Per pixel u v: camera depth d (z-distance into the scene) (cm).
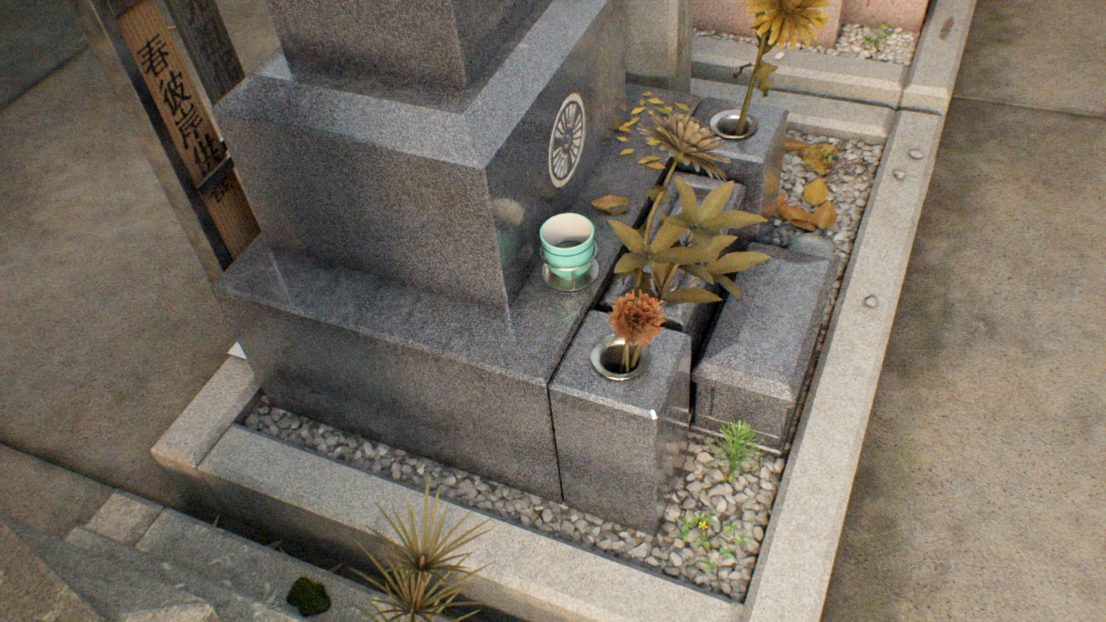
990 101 207.4
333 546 138.5
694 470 133.5
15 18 274.5
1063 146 194.3
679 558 123.3
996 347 159.9
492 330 118.0
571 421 114.7
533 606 122.5
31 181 218.0
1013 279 170.2
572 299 120.5
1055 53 217.0
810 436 131.7
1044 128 198.9
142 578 91.1
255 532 147.3
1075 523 136.7
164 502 153.3
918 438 148.7
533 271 124.8
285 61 115.9
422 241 117.0
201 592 107.3
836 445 130.3
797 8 116.7
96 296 188.8
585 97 127.4
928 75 188.8
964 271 172.6
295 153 115.0
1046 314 163.9
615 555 125.4
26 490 157.0
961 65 217.3
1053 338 160.2
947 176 191.2
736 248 143.3
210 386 148.1
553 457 122.9
